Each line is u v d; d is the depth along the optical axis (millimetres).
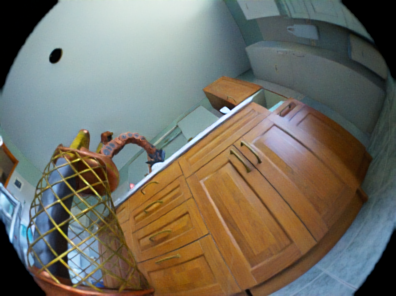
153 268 425
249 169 502
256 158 513
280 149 475
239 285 262
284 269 253
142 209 674
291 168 411
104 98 1465
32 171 1020
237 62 1909
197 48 1549
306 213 298
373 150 261
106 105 1543
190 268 374
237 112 725
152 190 720
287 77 1166
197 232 457
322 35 454
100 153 707
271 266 260
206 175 595
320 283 87
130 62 1328
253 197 439
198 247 417
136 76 1499
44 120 987
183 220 520
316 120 594
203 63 1748
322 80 723
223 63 1850
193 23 1241
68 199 385
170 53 1472
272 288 224
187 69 1730
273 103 1051
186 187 612
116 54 1156
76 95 1185
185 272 369
